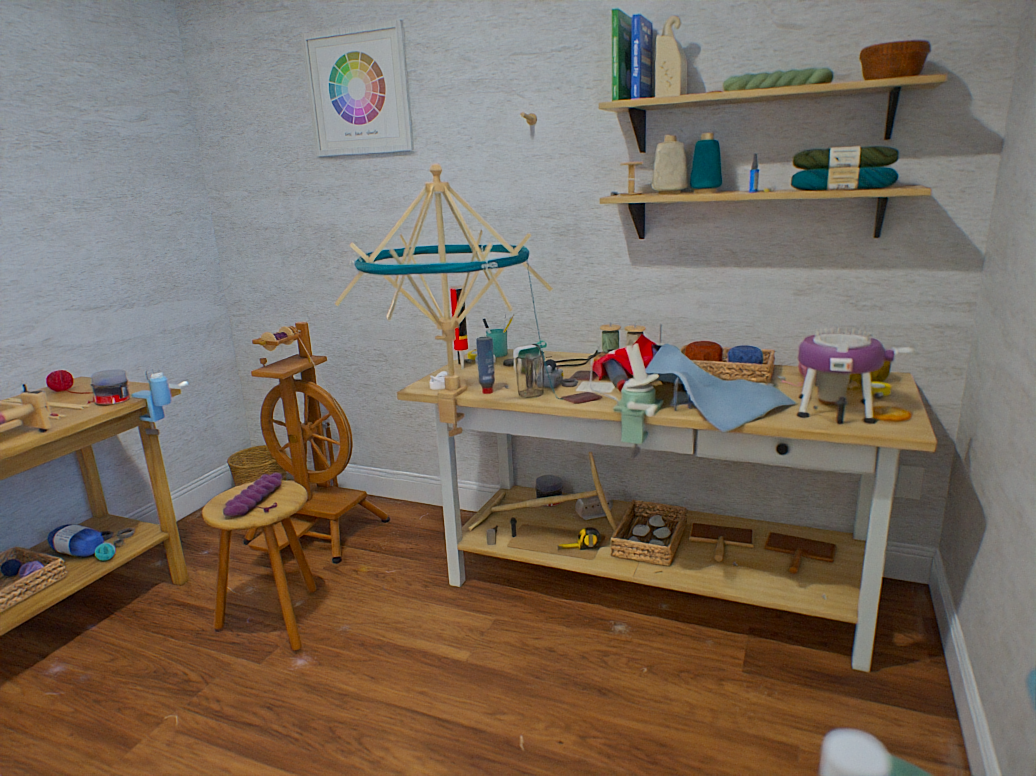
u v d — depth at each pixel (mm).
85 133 2568
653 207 2368
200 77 2925
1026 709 1365
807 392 1841
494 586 2478
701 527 2439
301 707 1955
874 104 2037
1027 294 1594
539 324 2661
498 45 2407
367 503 2886
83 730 1909
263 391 3321
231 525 2046
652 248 2410
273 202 2971
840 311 2239
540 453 2830
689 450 2000
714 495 2593
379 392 3054
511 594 2427
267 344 2537
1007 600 1545
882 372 2071
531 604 2366
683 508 2470
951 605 2048
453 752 1779
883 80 1842
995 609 1630
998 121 1938
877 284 2174
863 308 2210
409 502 3139
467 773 1715
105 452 2743
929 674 1966
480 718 1885
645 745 1773
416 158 2653
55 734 1900
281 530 2727
